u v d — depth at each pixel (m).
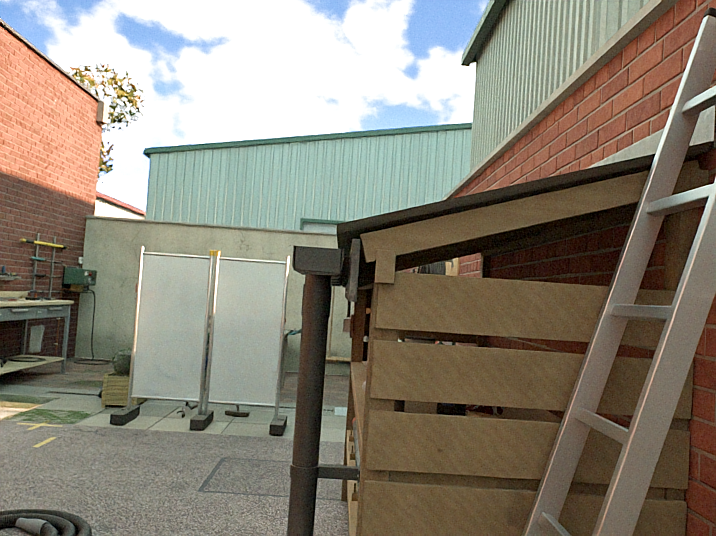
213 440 5.047
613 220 2.006
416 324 1.564
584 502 1.556
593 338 1.476
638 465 1.153
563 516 1.554
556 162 2.759
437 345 1.563
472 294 1.569
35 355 8.369
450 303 1.568
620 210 1.959
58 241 8.807
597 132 2.313
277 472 4.285
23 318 6.821
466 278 1.571
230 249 9.722
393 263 1.544
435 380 1.560
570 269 2.494
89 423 5.340
